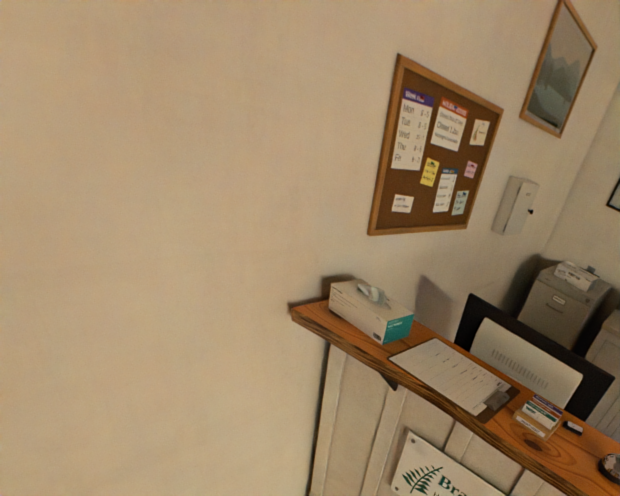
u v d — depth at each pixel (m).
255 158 0.782
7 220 0.544
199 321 0.873
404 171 1.157
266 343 1.079
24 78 0.491
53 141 0.540
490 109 1.339
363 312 1.029
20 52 0.478
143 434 0.910
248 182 0.796
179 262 0.768
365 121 0.955
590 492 0.874
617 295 2.795
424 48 0.985
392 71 0.942
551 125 1.838
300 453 1.551
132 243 0.684
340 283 1.067
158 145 0.640
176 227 0.730
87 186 0.595
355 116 0.923
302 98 0.796
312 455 1.642
